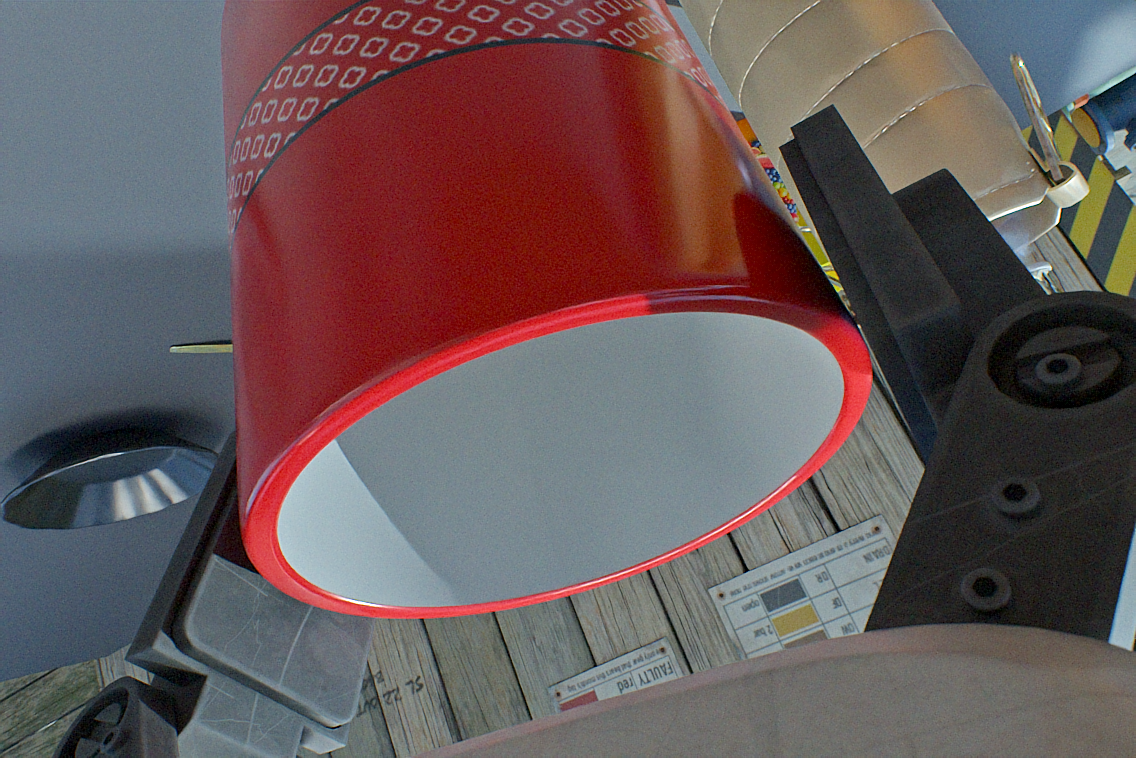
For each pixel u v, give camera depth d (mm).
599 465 140
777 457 118
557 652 1627
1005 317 57
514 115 79
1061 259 1307
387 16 91
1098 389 51
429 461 135
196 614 93
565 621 1628
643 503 134
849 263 68
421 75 84
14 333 436
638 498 135
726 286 70
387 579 115
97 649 1167
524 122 78
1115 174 3642
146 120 342
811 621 1408
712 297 70
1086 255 1291
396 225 74
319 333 73
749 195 84
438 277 69
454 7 90
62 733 2444
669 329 142
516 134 77
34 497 582
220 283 469
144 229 402
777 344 115
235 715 94
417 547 123
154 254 422
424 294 68
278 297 80
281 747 98
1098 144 2519
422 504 129
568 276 67
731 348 128
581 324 68
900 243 64
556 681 1620
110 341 478
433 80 83
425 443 137
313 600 102
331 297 74
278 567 91
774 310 75
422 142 78
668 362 141
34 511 589
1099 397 51
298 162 86
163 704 91
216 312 495
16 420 517
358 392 68
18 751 2516
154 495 658
